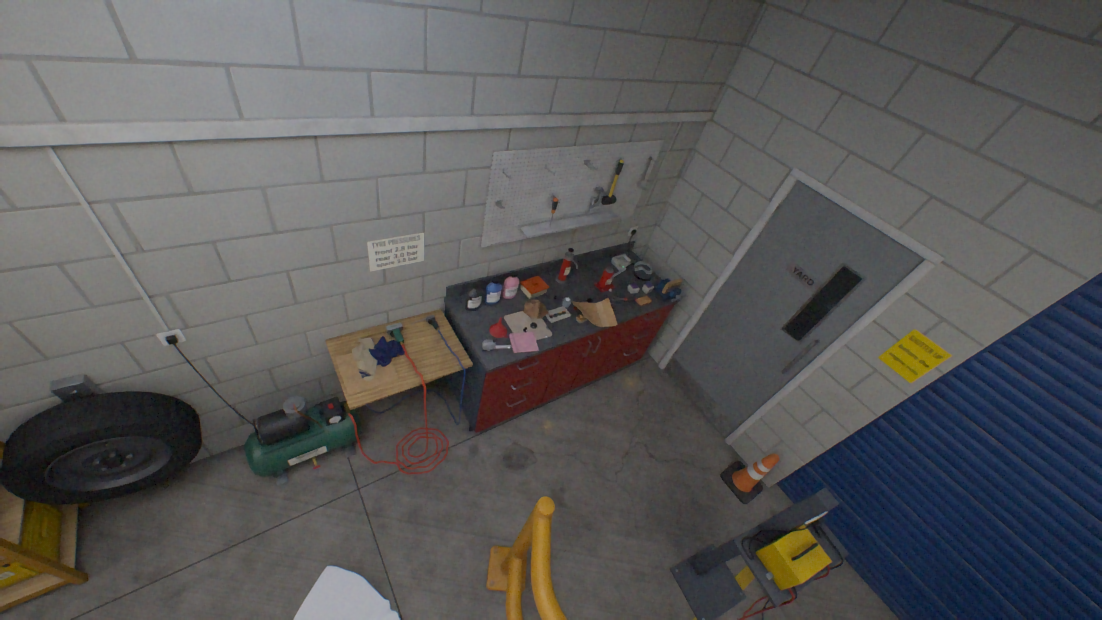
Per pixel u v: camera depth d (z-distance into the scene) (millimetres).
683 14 2176
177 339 1893
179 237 1627
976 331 2039
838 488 2943
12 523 1766
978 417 2231
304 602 2190
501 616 2340
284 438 2376
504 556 2522
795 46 2353
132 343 1818
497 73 1857
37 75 1154
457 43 1680
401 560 2419
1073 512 2023
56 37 1125
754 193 2765
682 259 3394
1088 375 1883
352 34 1473
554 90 2078
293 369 2439
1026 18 1672
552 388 3157
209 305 1888
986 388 2176
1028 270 1846
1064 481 2028
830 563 2143
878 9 2028
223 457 2587
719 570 2760
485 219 2396
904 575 2720
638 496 3004
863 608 2807
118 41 1190
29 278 1462
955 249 2024
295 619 2135
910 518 2609
